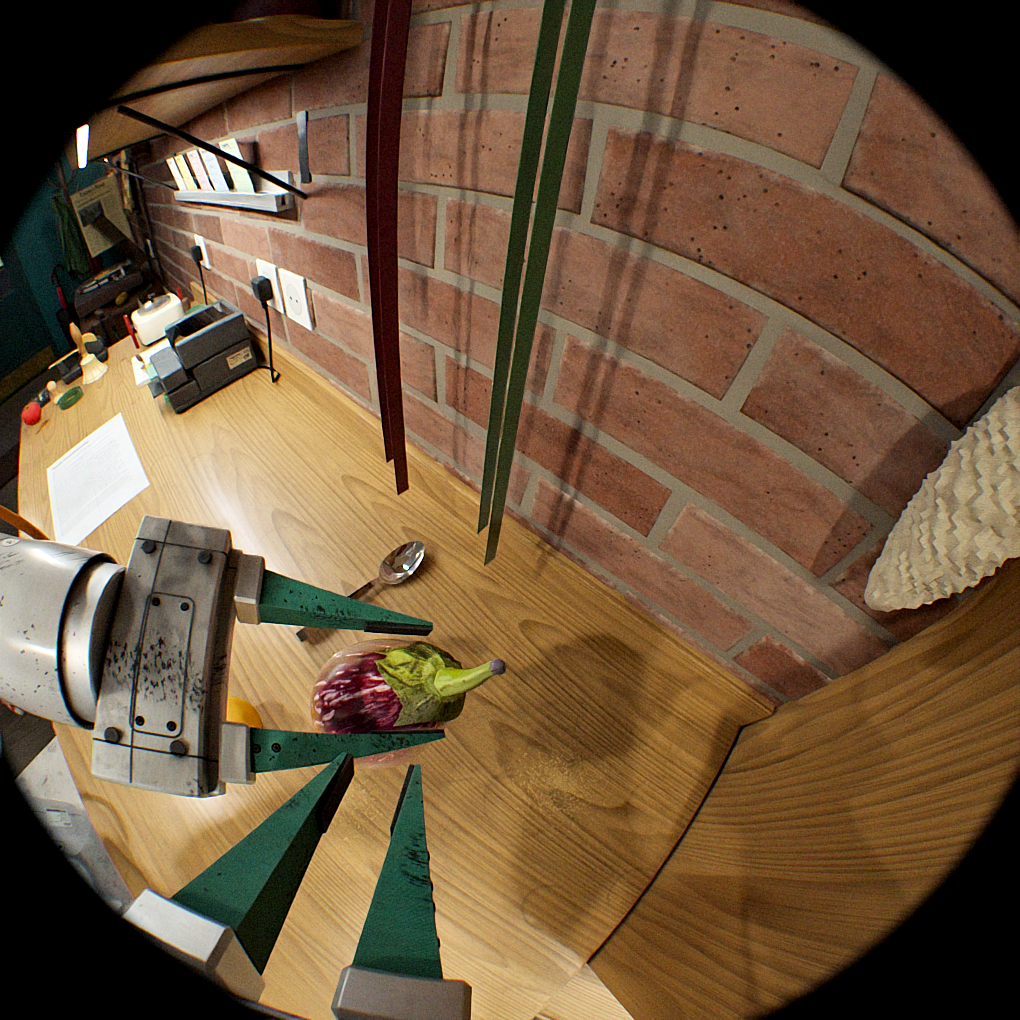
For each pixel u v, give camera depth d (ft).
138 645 0.345
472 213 0.864
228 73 0.616
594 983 0.905
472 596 1.539
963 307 0.348
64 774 1.049
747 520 0.888
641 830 1.042
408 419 1.633
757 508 0.852
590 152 0.617
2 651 0.205
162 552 0.425
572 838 1.022
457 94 0.660
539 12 0.433
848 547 0.730
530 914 0.849
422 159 0.828
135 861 0.660
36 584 0.259
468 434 1.426
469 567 1.616
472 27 0.510
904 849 0.321
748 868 0.648
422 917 0.185
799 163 0.412
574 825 1.051
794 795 0.728
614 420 0.989
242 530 1.580
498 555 1.665
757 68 0.338
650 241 0.667
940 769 0.369
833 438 0.644
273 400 2.129
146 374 2.174
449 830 1.009
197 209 1.980
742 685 1.197
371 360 1.548
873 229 0.394
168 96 0.624
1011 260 0.244
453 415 1.425
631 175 0.598
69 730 0.851
